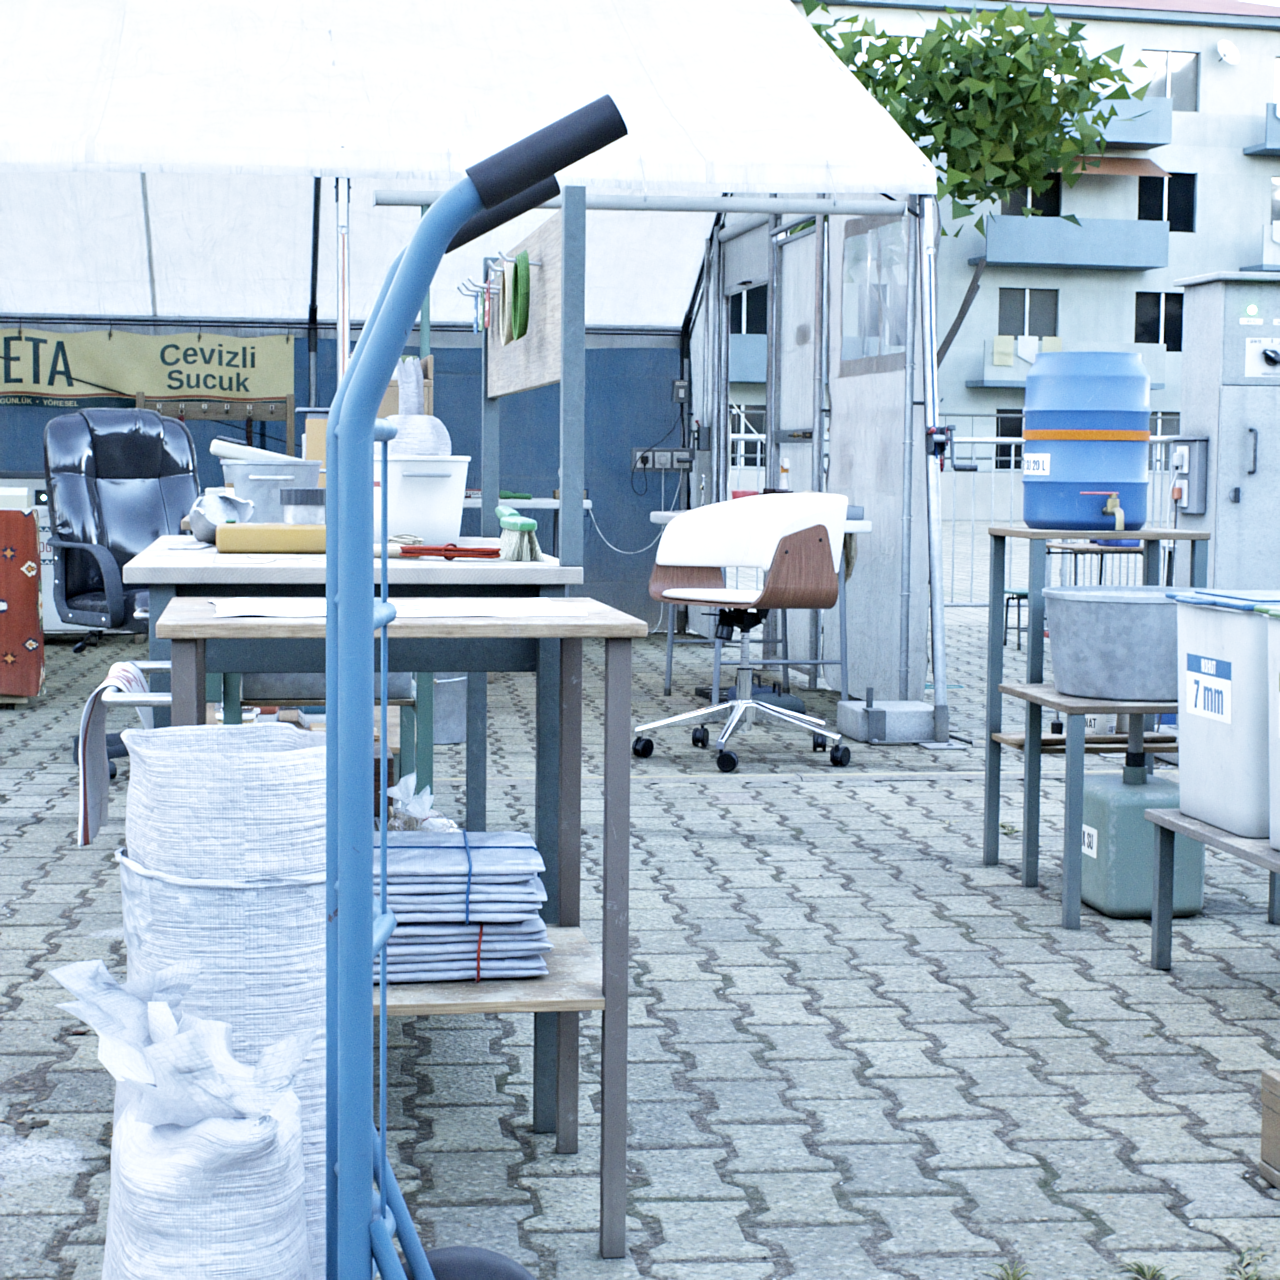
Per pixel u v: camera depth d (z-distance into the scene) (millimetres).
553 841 3241
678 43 9453
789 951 4511
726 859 5541
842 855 5615
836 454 9421
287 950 2275
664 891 5123
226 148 7629
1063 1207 2971
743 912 4907
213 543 3844
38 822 5972
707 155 7949
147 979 2053
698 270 12120
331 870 2100
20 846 5621
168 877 2258
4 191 11004
